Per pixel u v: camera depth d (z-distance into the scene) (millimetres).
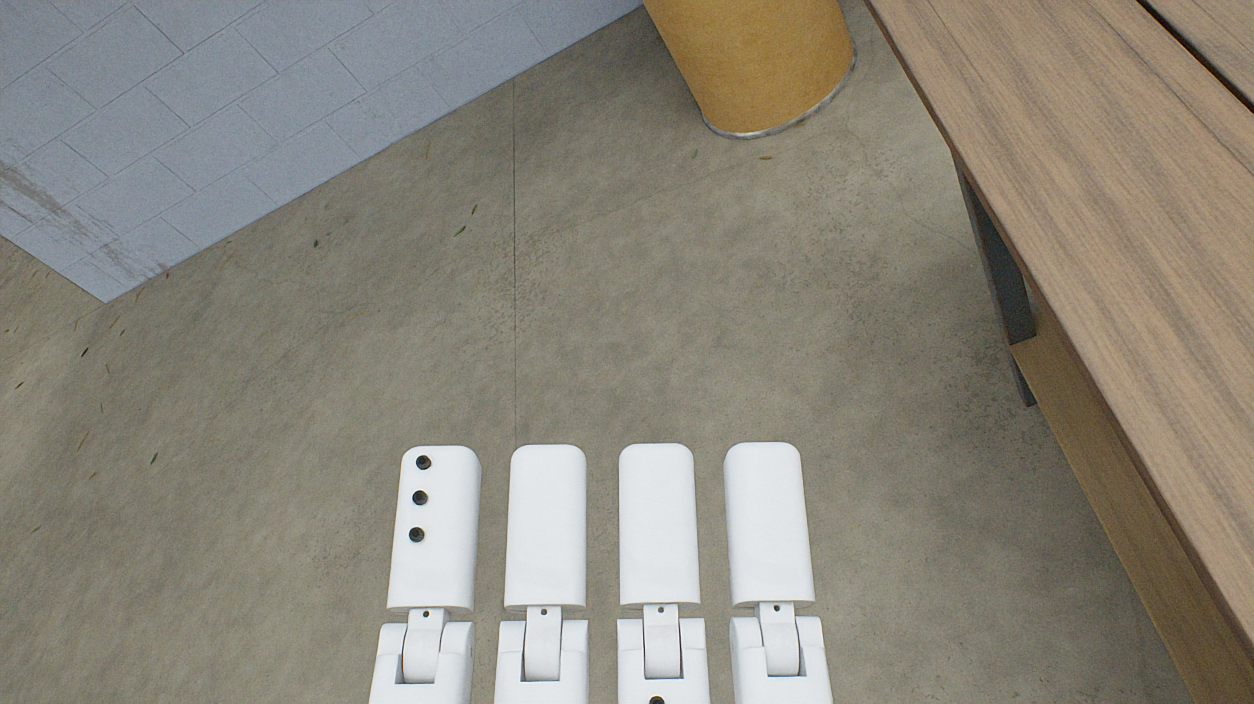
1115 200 582
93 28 2637
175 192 3111
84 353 3290
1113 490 1070
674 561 146
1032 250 590
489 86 2918
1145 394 499
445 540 146
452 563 145
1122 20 670
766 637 142
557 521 148
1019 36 714
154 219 3193
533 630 143
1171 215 556
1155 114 606
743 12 1826
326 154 3055
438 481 151
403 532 147
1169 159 580
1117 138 610
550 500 150
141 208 3149
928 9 790
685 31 1897
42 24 2611
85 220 3164
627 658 138
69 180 3029
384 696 134
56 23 2613
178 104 2852
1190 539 446
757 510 150
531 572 145
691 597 144
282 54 2759
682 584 144
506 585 146
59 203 3097
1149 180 578
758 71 1937
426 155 2873
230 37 2700
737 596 146
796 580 145
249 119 2921
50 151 2936
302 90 2860
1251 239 521
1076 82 657
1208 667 923
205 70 2773
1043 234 593
